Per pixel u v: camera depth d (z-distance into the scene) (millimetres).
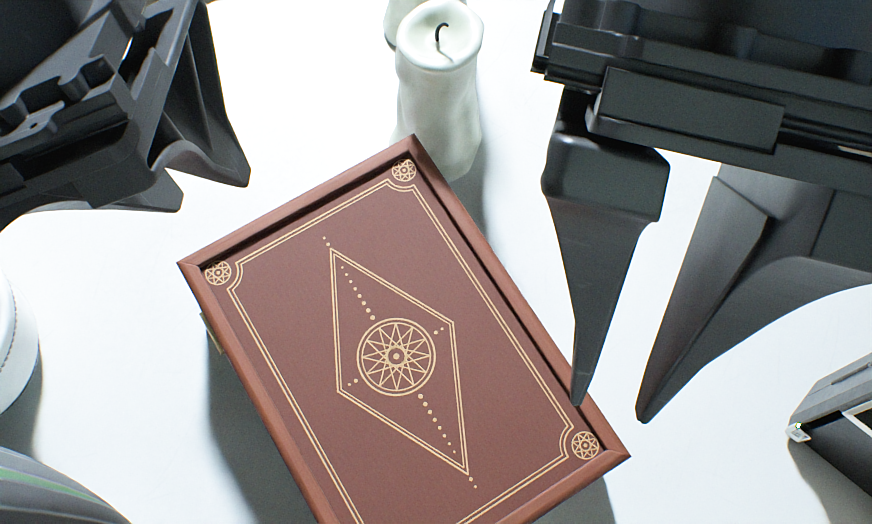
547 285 525
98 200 251
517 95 569
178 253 527
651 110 147
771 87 142
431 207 467
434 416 429
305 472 415
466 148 532
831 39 162
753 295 188
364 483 417
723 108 145
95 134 247
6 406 476
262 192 542
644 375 255
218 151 338
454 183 547
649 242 536
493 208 542
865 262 146
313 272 453
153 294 518
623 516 481
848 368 461
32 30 248
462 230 459
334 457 421
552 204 167
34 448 487
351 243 459
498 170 551
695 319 211
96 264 524
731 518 482
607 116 148
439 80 456
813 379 509
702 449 494
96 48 246
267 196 541
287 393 431
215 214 537
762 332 518
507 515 411
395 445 424
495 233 536
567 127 174
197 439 490
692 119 146
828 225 146
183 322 513
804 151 143
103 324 512
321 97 566
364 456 422
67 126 241
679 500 484
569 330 516
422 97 472
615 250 186
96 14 261
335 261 455
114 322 512
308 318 444
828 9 160
